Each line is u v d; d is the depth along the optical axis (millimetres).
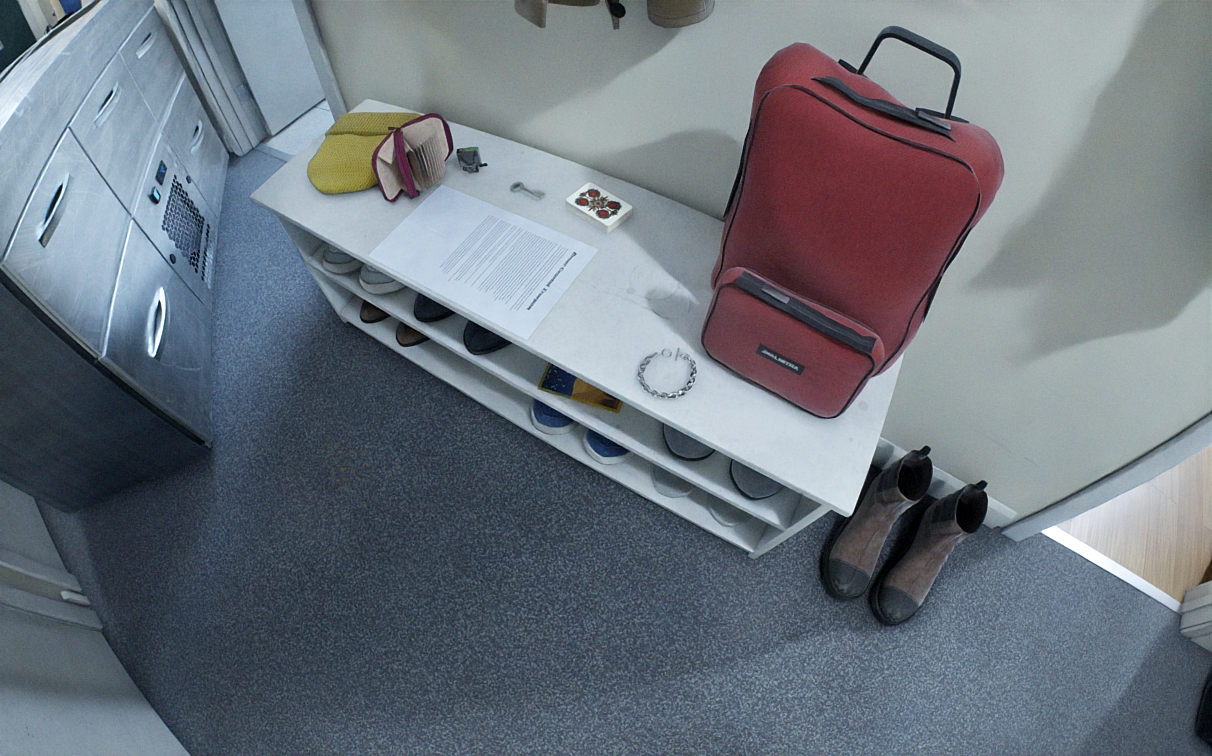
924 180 380
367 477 1076
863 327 509
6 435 620
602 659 908
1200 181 299
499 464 1099
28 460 704
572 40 678
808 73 389
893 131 378
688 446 809
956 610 922
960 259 617
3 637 458
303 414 1145
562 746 822
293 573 962
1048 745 723
